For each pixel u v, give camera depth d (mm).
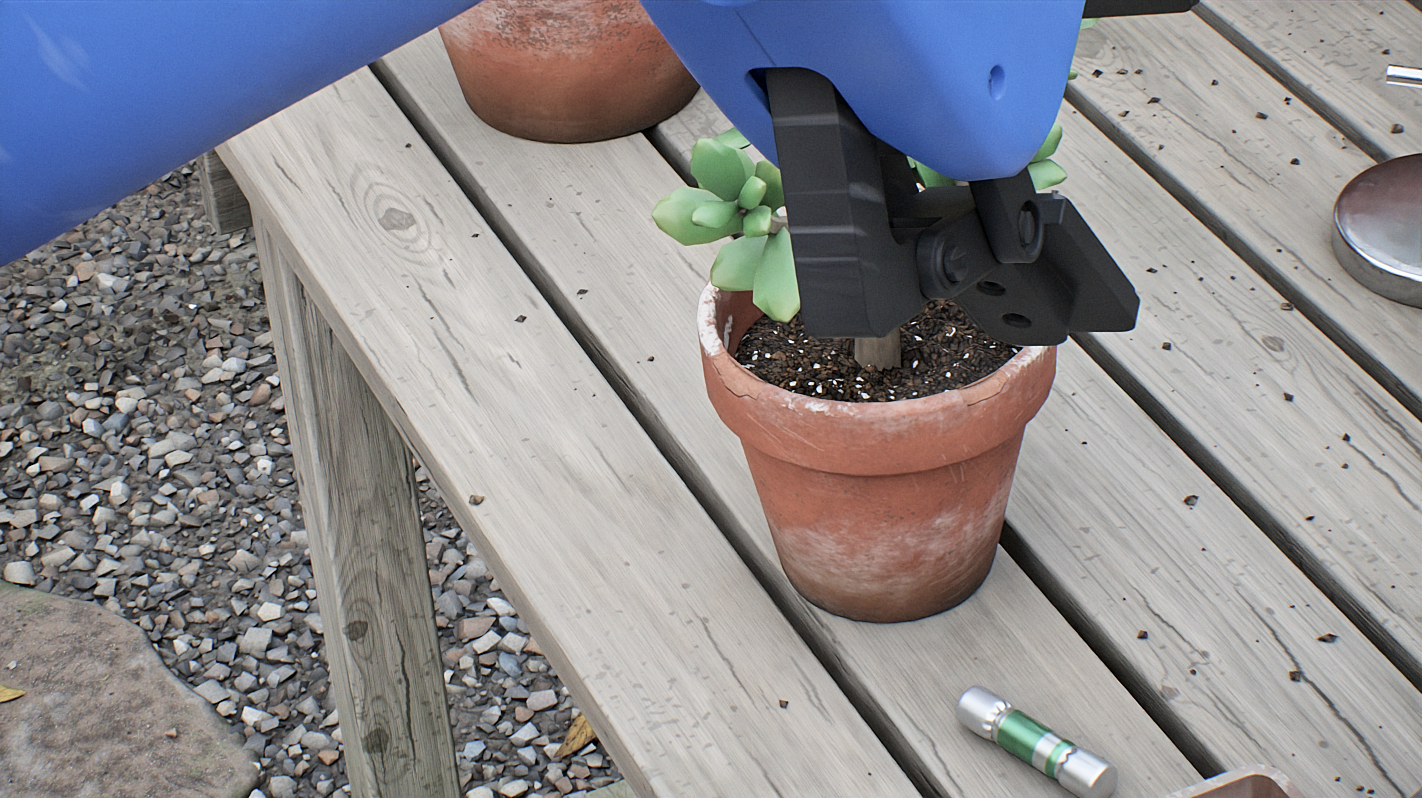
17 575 2373
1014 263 575
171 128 279
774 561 1073
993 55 525
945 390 1006
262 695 2249
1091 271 586
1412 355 1134
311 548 1511
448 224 1249
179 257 2696
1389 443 1096
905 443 977
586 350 1201
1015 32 531
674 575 1071
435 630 1523
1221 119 1265
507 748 2191
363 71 1346
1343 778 971
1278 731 989
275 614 2315
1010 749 984
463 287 1215
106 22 268
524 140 1293
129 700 2248
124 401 2530
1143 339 1154
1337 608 1033
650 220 1240
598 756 2176
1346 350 1153
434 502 2413
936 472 994
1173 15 1330
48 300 2668
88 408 2542
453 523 2392
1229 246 1212
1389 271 1155
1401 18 1314
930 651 1031
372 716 1533
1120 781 978
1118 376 1151
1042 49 539
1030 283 581
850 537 1015
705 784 991
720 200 923
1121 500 1084
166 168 285
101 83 271
